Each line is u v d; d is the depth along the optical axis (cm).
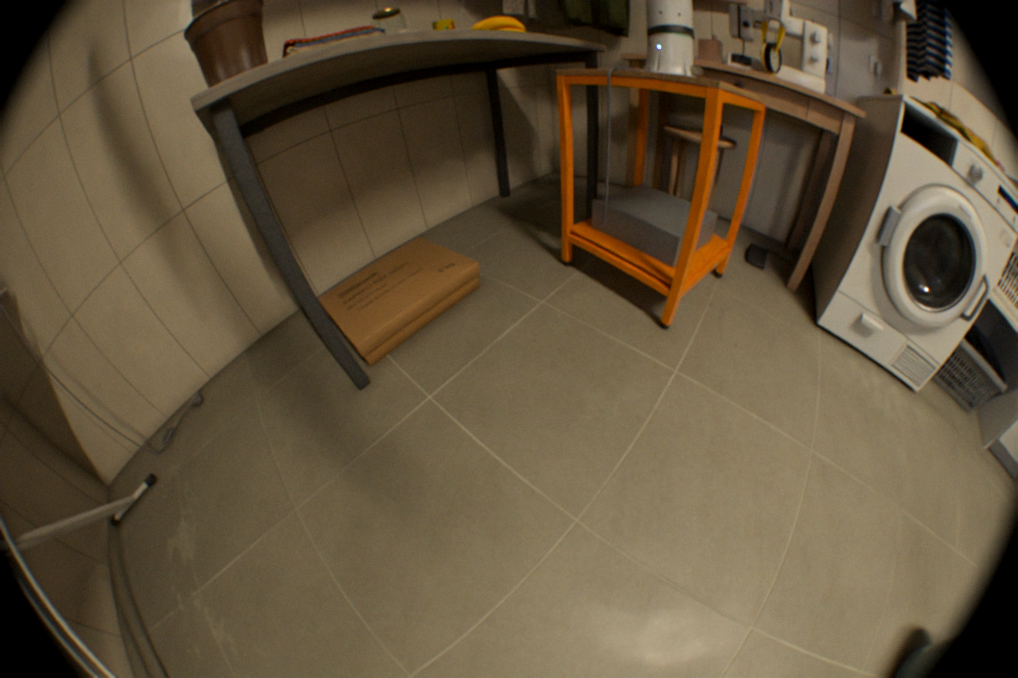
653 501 50.3
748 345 72.8
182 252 64.4
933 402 33.7
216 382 86.1
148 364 63.1
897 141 22.2
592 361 77.1
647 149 139.2
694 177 129.9
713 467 52.2
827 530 32.6
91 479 36.9
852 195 54.2
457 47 58.0
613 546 45.8
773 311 80.5
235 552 43.9
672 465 54.7
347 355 70.6
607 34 106.4
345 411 73.8
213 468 60.5
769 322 77.5
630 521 48.5
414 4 75.7
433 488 58.1
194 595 31.7
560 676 29.3
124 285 48.7
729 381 66.1
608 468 57.0
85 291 35.0
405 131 109.2
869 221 41.7
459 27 94.9
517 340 85.3
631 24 94.7
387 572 45.3
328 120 84.3
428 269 98.4
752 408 59.4
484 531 51.0
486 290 103.0
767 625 24.9
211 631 26.3
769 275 94.1
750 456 51.4
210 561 40.4
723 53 76.9
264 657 26.5
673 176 109.1
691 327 80.8
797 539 34.8
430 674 30.5
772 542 36.8
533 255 115.5
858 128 44.3
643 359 75.4
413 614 39.3
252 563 42.9
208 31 17.1
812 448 47.2
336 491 57.9
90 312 38.2
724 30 68.2
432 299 90.4
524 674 30.3
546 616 38.1
